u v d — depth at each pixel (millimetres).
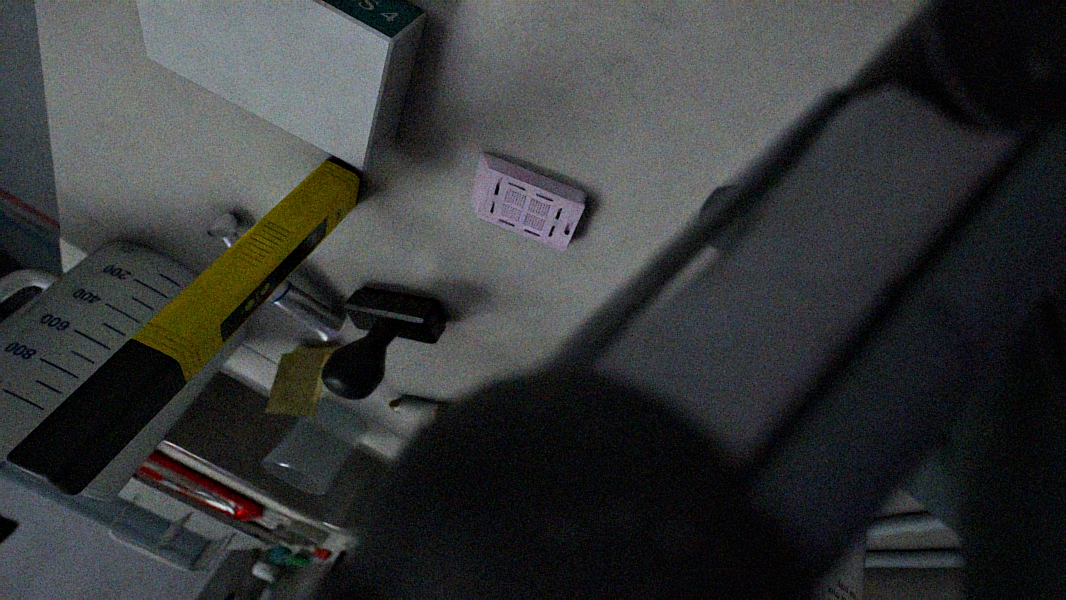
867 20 144
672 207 209
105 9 229
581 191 217
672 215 211
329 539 1003
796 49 155
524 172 217
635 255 233
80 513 2253
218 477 914
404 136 227
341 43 176
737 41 158
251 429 902
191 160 287
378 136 208
